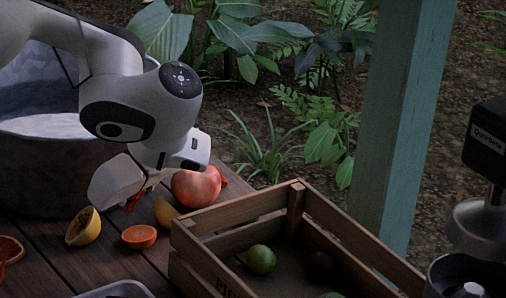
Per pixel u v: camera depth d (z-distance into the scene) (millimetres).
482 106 1099
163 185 2151
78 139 1892
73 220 1980
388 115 1836
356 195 1959
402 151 1867
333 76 4152
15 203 2004
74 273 1890
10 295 1827
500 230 1139
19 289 1842
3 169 1960
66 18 1633
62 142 1888
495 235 1136
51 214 2005
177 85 1622
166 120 1646
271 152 3655
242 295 1696
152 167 1739
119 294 1842
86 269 1902
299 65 3920
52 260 1915
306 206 1961
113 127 1632
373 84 1848
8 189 1988
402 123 1830
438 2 1738
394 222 1951
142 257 1943
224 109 3865
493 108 1096
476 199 1179
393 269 1803
